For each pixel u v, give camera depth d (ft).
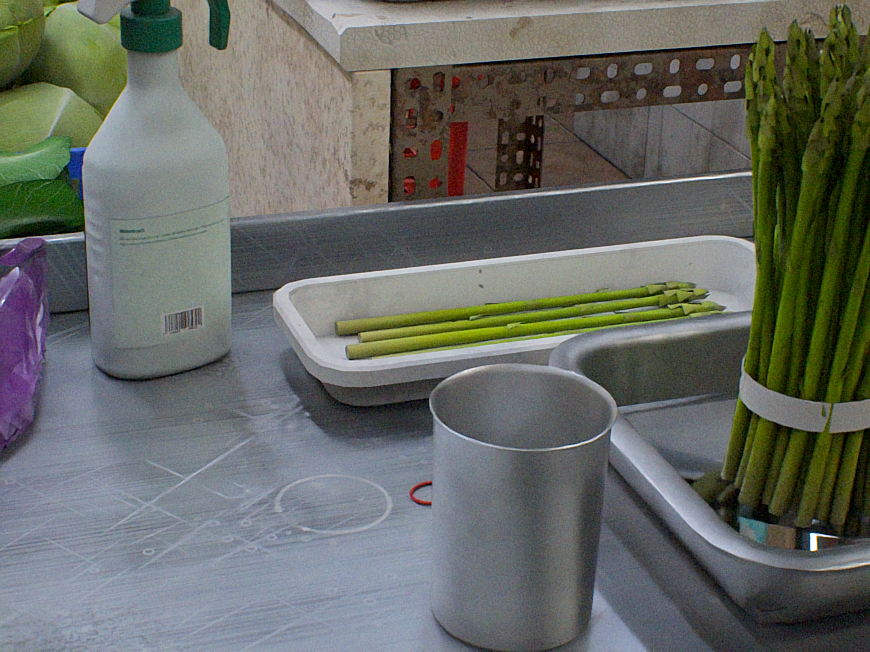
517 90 4.066
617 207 4.035
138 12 3.188
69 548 2.867
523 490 2.515
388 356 3.459
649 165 11.747
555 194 3.966
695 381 3.345
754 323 2.910
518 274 3.726
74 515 2.960
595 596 2.794
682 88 4.214
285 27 4.385
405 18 3.936
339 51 3.874
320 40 4.024
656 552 2.918
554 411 2.736
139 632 2.664
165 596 2.753
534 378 2.726
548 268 3.747
